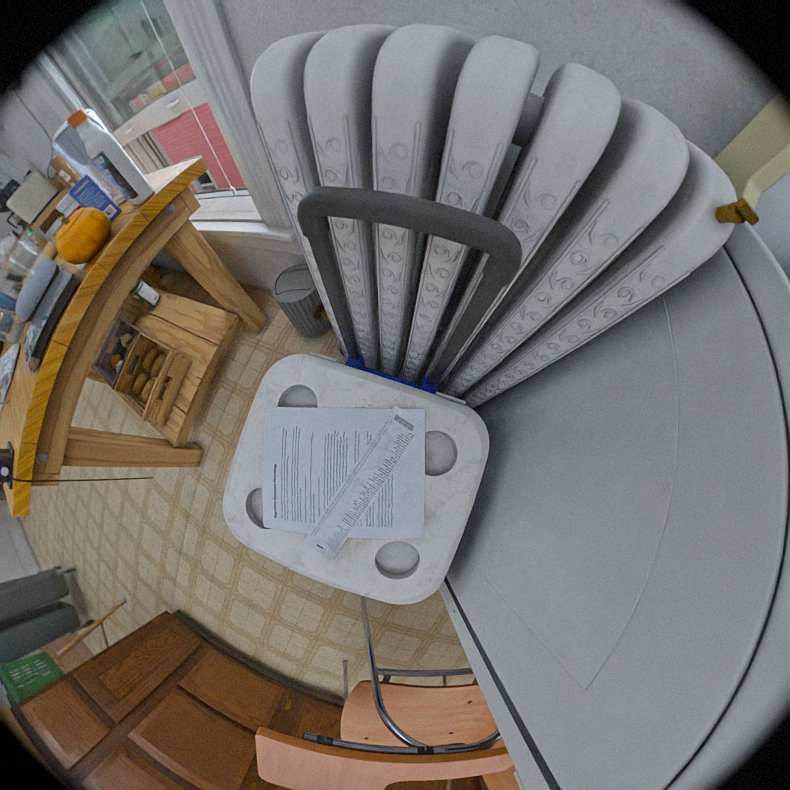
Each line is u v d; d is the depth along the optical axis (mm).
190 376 740
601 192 93
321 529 346
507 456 432
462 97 72
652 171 53
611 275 154
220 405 922
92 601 564
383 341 532
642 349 168
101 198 164
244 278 985
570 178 94
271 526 345
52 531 621
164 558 745
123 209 231
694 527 69
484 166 118
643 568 93
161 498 814
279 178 178
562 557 184
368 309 429
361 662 701
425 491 366
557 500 240
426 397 399
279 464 366
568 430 274
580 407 263
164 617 544
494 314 413
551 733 54
